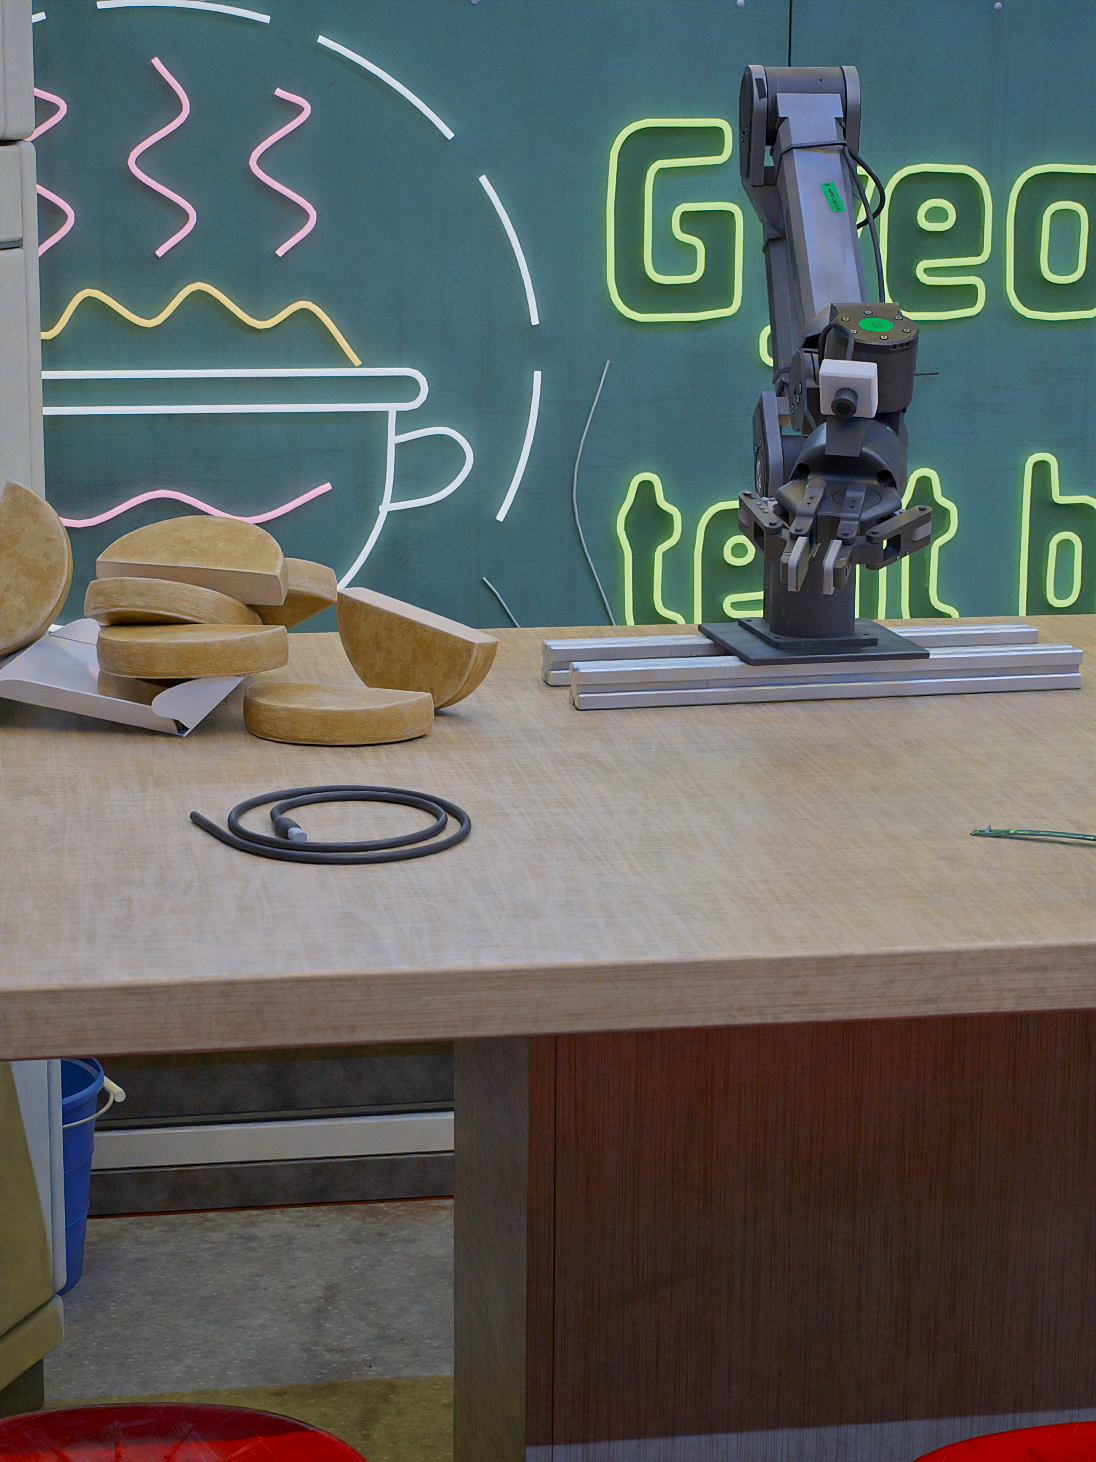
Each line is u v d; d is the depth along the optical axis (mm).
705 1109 1996
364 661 2251
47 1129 2745
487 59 3116
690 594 3275
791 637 2306
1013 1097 2032
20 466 2603
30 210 2583
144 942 1662
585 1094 1979
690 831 1905
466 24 3105
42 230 3077
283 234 3119
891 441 2074
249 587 2193
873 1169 2026
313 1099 3337
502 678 2354
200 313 3122
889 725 2205
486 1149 2158
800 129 2297
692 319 3201
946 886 1787
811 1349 2046
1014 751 2128
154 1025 1603
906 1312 2052
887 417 2105
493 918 1713
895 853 1858
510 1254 2064
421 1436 2781
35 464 2628
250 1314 3043
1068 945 1683
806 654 2268
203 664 2114
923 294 3247
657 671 2250
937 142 3215
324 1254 3194
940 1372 2067
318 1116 3320
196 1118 3295
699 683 2265
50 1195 2763
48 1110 2751
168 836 1882
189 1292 3095
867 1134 2020
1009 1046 2023
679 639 2359
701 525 3249
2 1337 2718
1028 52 3211
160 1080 3303
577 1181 1991
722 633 2345
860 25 3174
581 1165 1990
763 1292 2031
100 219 3085
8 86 2535
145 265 3102
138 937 1671
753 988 1656
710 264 3201
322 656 2431
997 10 3195
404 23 3094
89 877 1789
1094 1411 2093
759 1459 2057
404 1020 1626
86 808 1948
